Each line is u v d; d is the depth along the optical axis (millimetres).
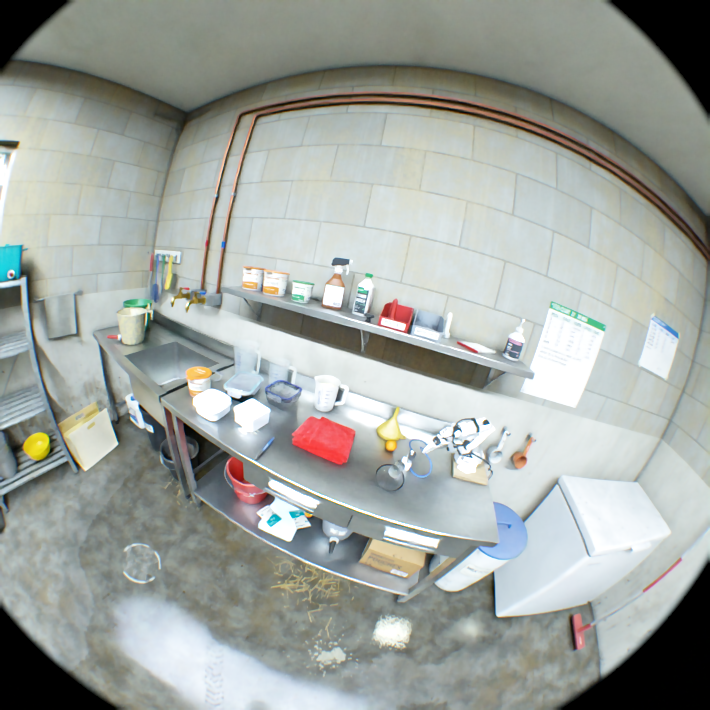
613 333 691
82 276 1077
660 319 512
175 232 1507
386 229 1025
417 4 287
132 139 985
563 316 804
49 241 727
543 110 560
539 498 963
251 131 1110
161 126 1141
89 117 549
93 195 929
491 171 790
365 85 852
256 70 868
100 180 926
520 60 384
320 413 1134
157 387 967
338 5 359
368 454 909
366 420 1148
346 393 1159
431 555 1114
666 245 399
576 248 712
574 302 769
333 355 1243
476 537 527
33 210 517
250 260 1305
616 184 500
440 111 782
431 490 744
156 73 638
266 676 280
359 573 858
